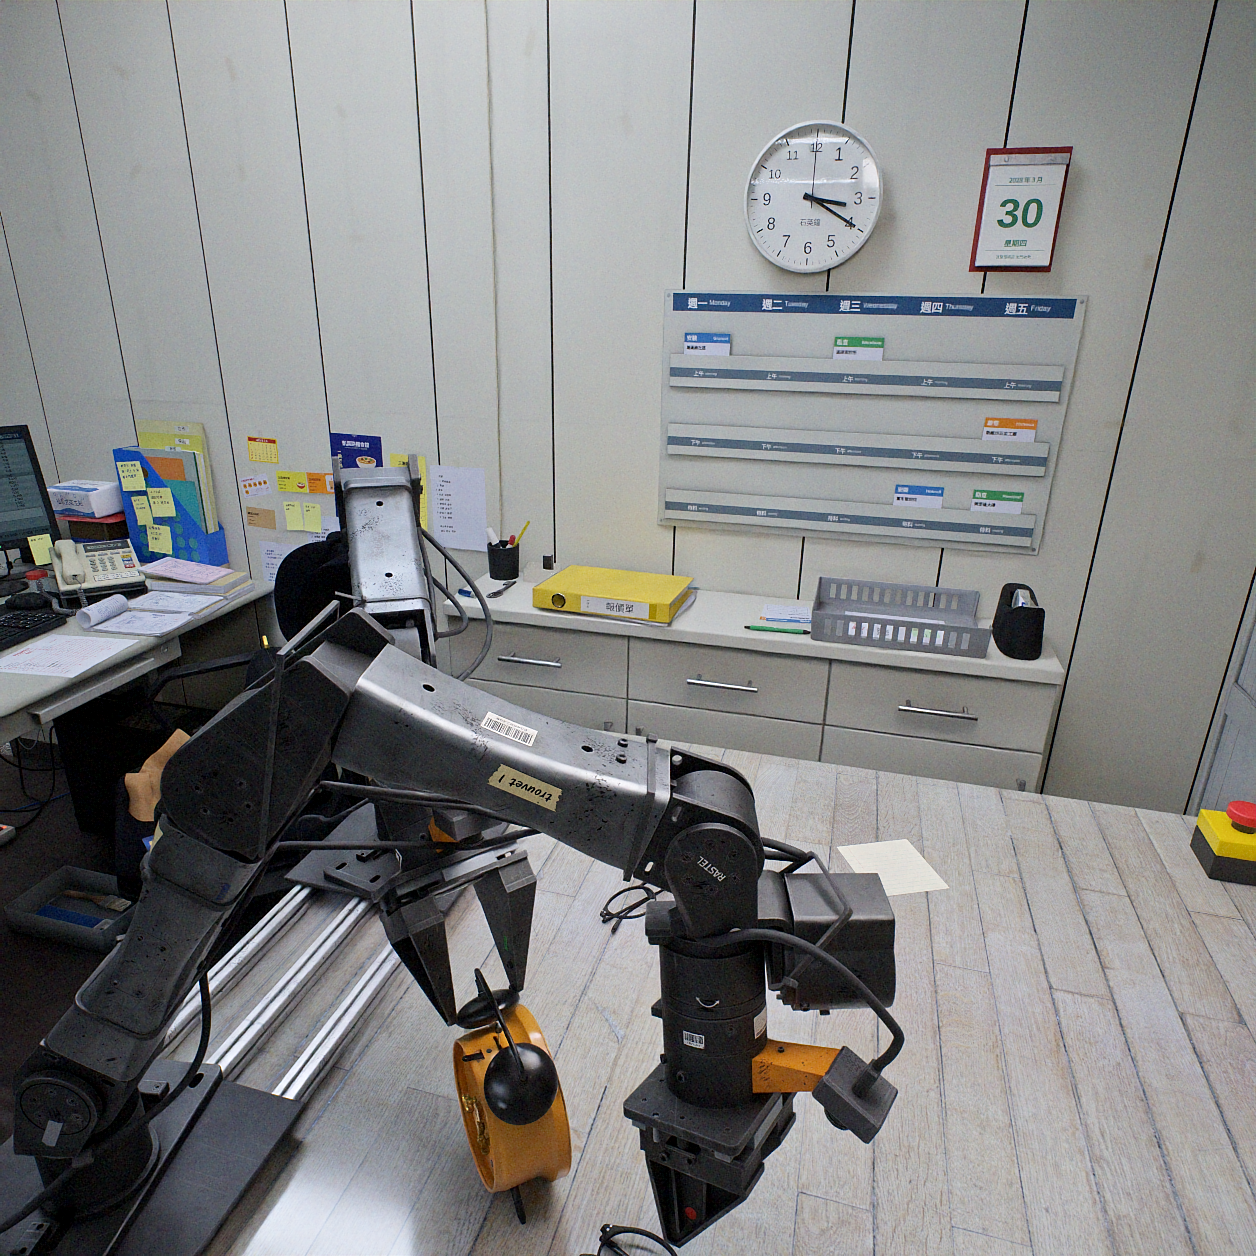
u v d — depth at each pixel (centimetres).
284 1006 76.5
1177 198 157.1
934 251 170.1
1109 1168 64.9
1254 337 161.2
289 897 89.5
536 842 102.9
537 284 192.6
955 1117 68.8
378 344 207.4
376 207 196.2
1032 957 86.1
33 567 240.7
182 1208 58.1
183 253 212.7
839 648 173.1
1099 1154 66.0
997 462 178.9
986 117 160.4
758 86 168.3
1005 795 114.9
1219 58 148.8
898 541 190.4
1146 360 167.0
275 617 243.8
